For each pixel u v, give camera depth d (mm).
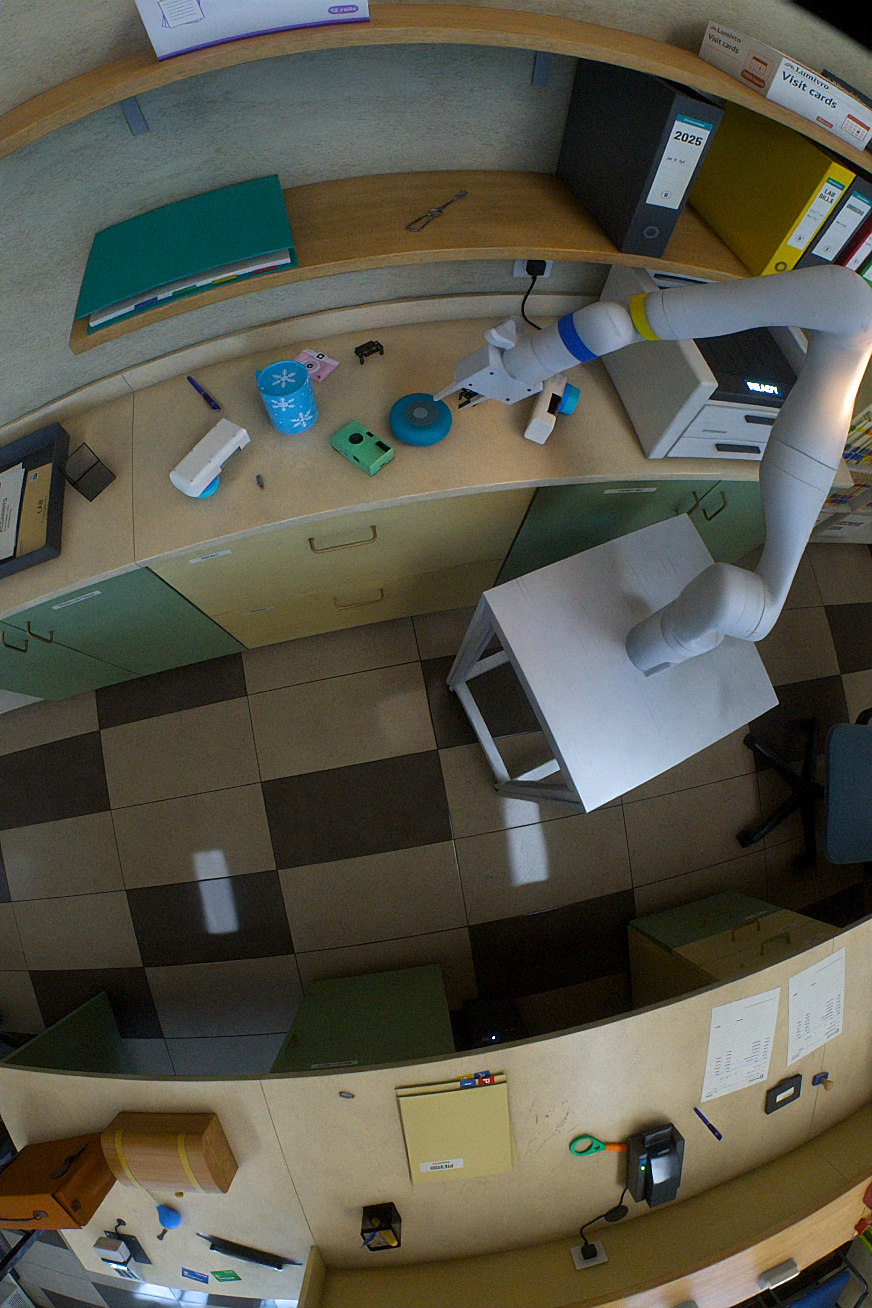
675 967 1273
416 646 1783
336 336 910
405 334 901
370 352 878
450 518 1025
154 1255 1037
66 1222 745
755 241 402
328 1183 1016
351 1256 1004
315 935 1776
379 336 904
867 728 1201
